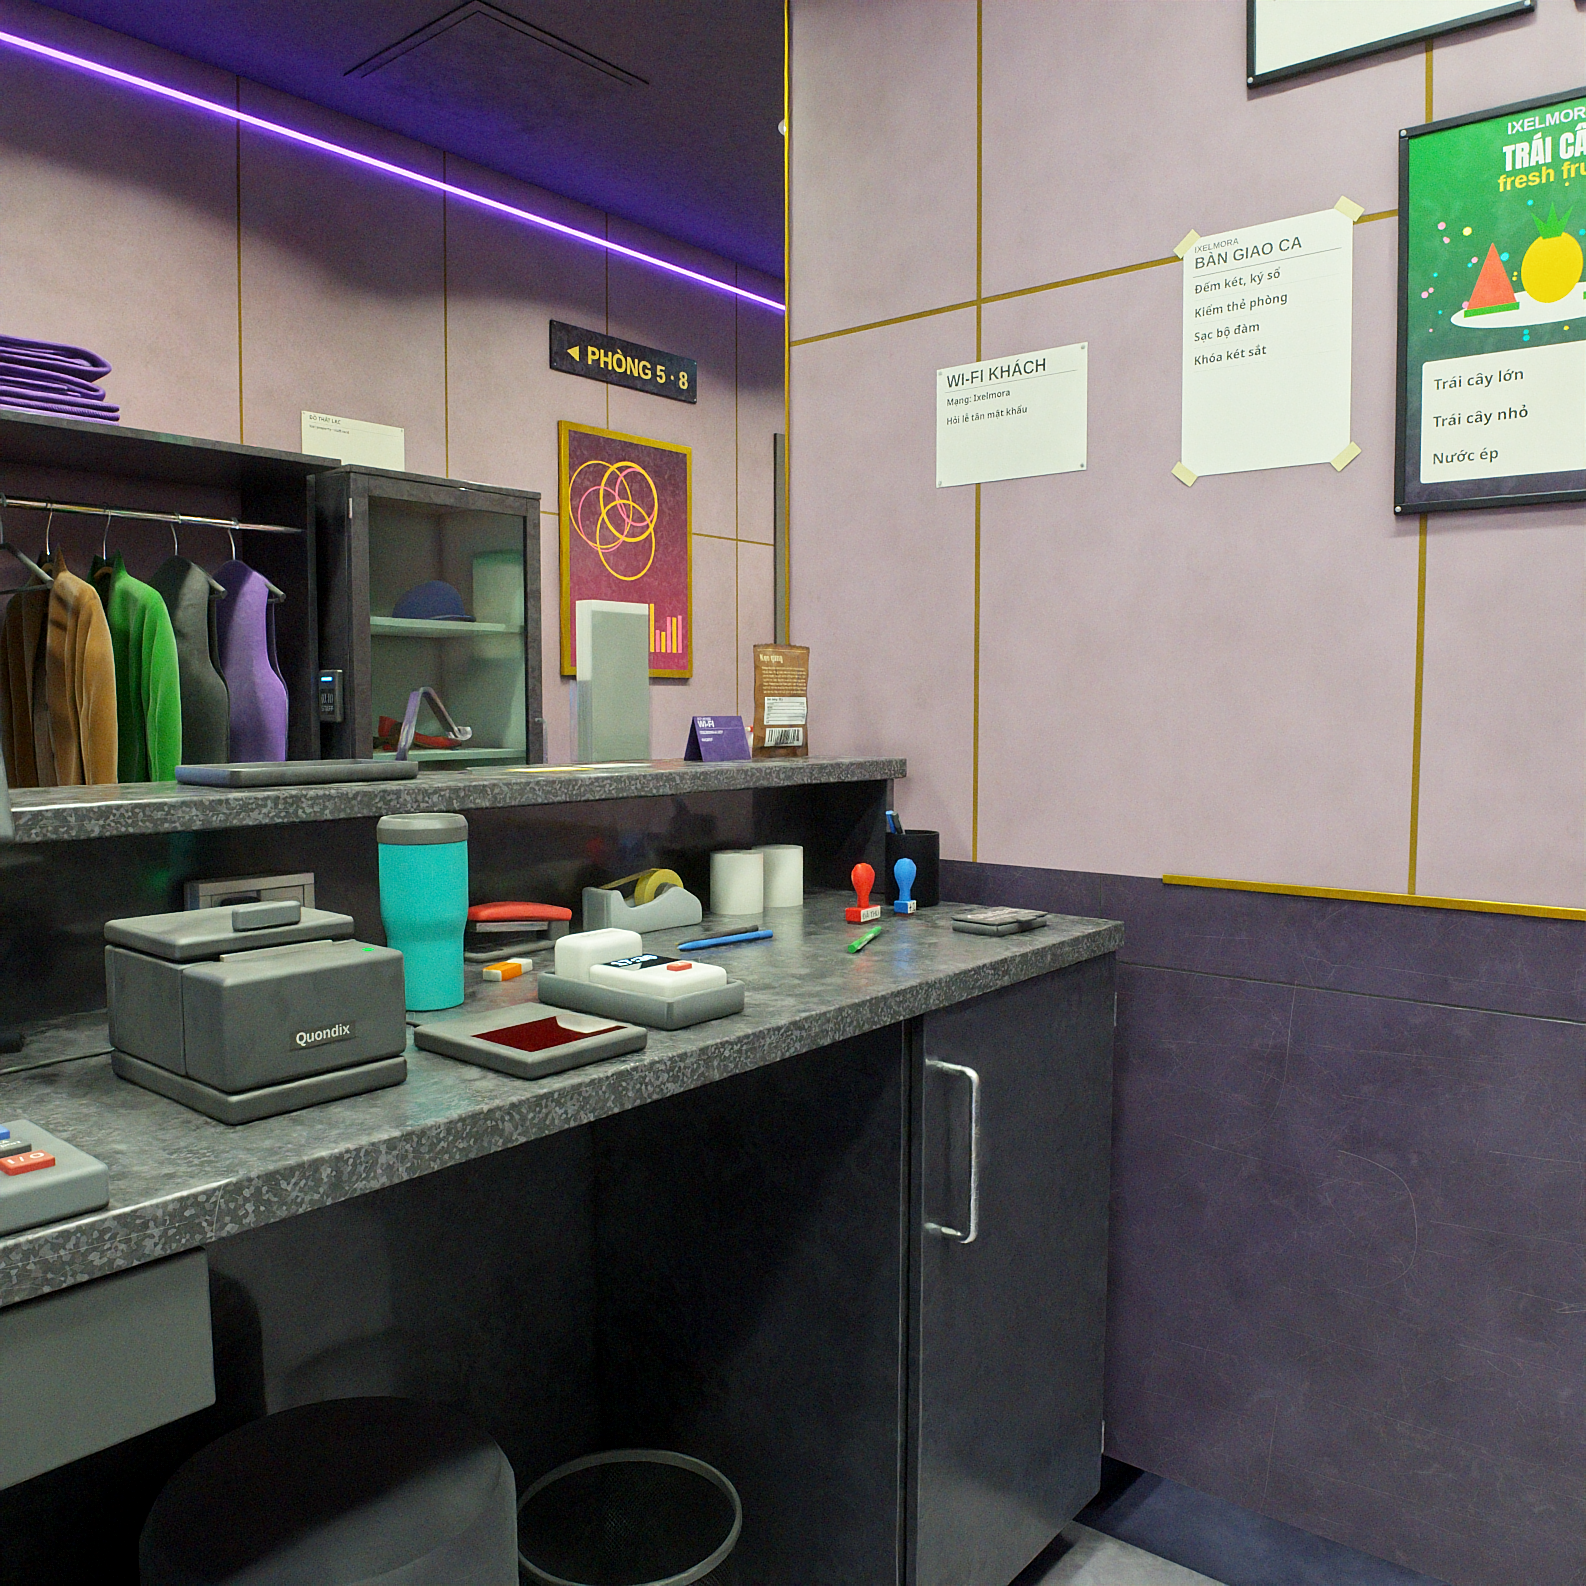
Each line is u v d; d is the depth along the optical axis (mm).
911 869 1701
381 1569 1007
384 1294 1428
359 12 2766
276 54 2942
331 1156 802
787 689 1925
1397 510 1479
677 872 1756
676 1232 1574
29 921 1126
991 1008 1436
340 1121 860
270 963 887
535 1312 1599
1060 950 1534
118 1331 708
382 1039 928
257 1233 1307
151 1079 914
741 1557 1537
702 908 1777
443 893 1167
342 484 2894
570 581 3902
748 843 1866
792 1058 1438
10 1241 659
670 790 1539
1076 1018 1597
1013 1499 1540
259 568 3077
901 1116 1347
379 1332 1425
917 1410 1370
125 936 927
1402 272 1458
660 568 4189
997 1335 1487
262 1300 1314
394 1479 1118
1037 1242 1550
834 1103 1403
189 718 2696
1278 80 1538
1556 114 1349
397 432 3433
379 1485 1108
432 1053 1032
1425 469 1460
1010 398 1805
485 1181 1530
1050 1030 1546
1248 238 1579
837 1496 1434
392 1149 836
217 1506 1073
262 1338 1316
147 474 2868
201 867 1246
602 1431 1688
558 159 3561
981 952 1458
